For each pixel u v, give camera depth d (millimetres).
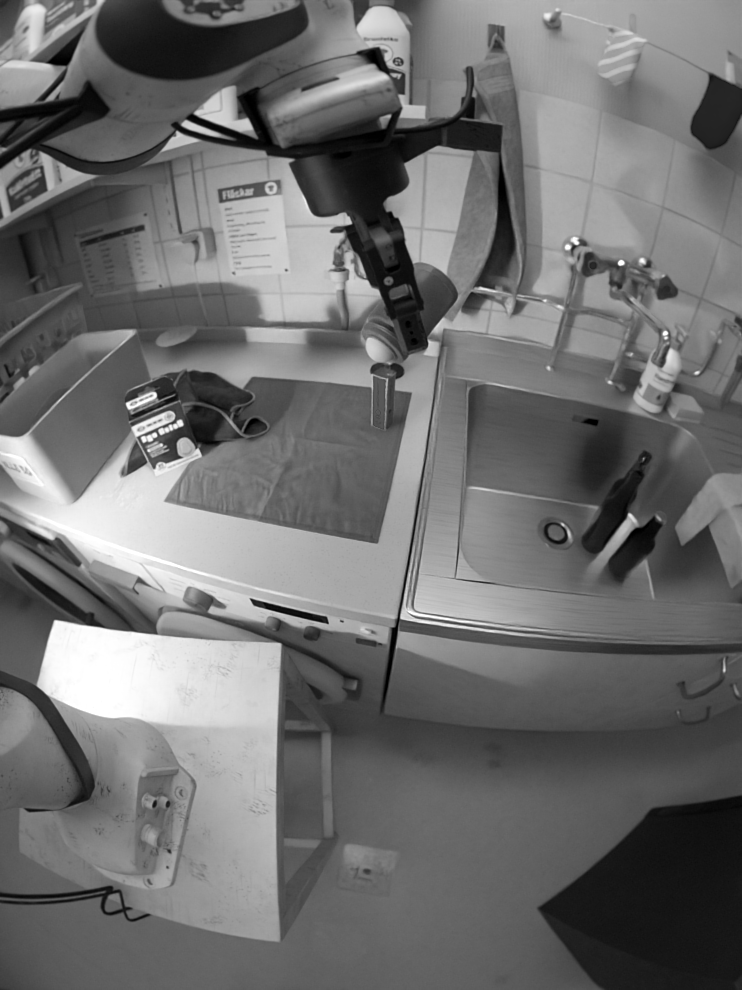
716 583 486
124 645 426
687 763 829
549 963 420
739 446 615
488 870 718
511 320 725
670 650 362
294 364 739
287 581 424
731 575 450
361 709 1028
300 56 117
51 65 71
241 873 253
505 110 380
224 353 783
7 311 627
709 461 569
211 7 60
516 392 697
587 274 514
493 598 409
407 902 662
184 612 697
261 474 535
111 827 206
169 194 607
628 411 660
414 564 436
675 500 664
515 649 462
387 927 600
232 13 67
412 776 949
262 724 377
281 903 237
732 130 232
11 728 144
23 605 1233
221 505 496
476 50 341
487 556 758
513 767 946
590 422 698
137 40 58
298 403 647
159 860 240
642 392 655
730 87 167
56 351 574
